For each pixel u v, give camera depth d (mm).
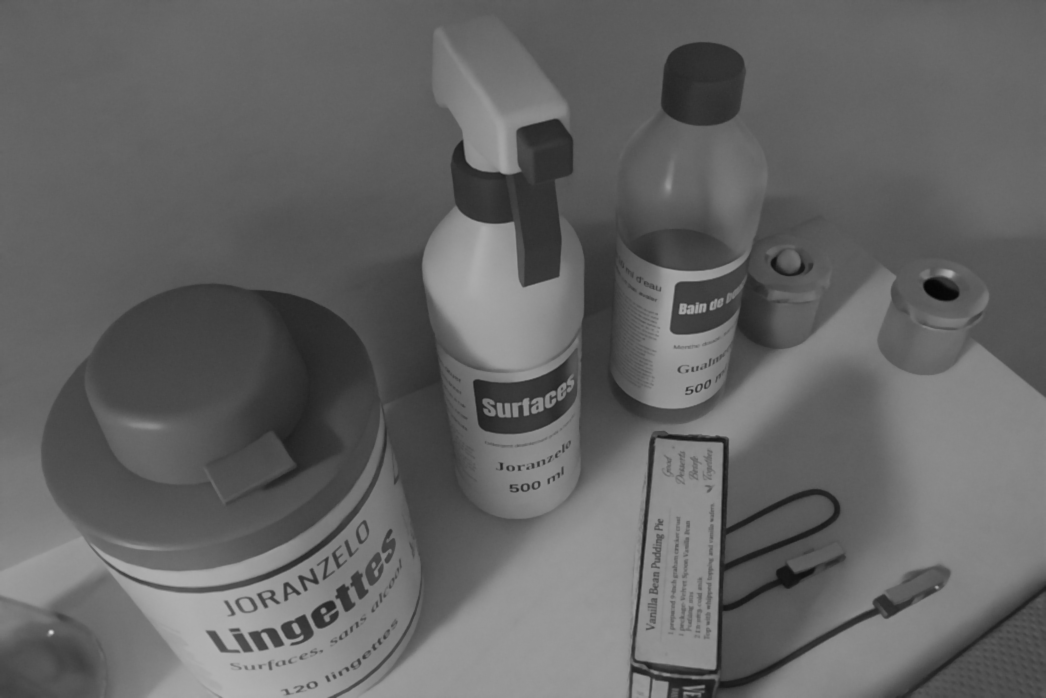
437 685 418
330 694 397
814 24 497
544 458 436
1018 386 521
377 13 365
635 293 446
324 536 321
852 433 503
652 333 457
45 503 450
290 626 344
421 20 377
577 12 414
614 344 494
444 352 394
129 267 386
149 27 325
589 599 443
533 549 463
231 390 293
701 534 362
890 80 565
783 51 499
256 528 294
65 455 315
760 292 517
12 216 346
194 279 406
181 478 302
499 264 350
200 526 294
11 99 318
